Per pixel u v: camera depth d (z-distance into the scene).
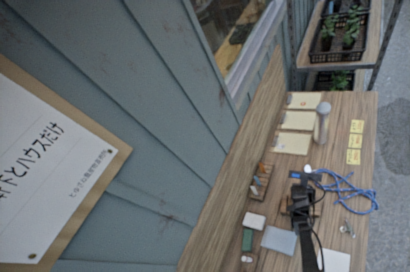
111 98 0.306
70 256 0.294
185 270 0.553
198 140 0.530
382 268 1.323
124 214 0.366
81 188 0.286
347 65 1.079
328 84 1.630
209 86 0.531
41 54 0.226
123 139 0.338
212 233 0.662
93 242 0.322
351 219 0.748
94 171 0.298
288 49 1.163
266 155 1.011
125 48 0.313
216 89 0.564
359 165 0.845
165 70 0.391
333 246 0.719
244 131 0.752
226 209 0.729
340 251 0.705
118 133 0.328
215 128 0.585
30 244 0.243
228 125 0.665
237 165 0.749
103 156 0.306
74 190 0.278
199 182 0.570
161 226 0.460
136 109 0.343
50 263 0.266
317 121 0.825
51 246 0.264
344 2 1.416
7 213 0.220
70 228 0.282
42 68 0.229
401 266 1.299
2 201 0.215
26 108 0.219
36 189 0.240
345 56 1.064
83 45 0.262
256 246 0.798
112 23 0.289
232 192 0.751
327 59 1.112
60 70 0.245
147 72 0.356
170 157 0.447
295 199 0.606
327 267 0.689
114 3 0.286
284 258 0.746
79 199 0.286
